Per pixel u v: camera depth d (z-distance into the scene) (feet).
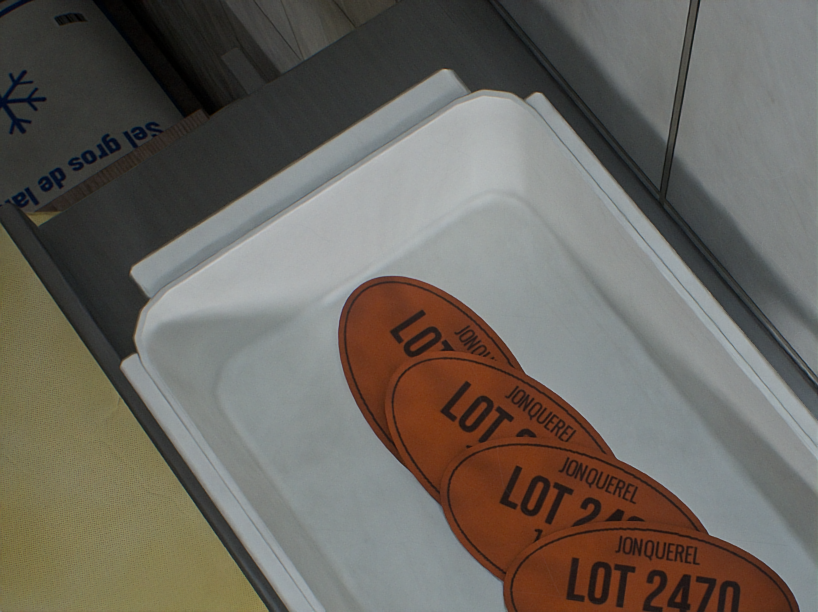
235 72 3.213
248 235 1.172
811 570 1.273
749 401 1.169
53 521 2.631
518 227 1.373
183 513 2.636
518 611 1.244
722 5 0.996
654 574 1.256
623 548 1.260
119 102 5.183
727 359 1.153
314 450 1.308
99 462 2.664
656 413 1.318
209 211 1.393
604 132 1.427
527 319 1.345
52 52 5.212
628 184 1.401
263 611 2.582
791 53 0.950
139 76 5.337
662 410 1.319
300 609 1.084
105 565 2.607
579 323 1.344
